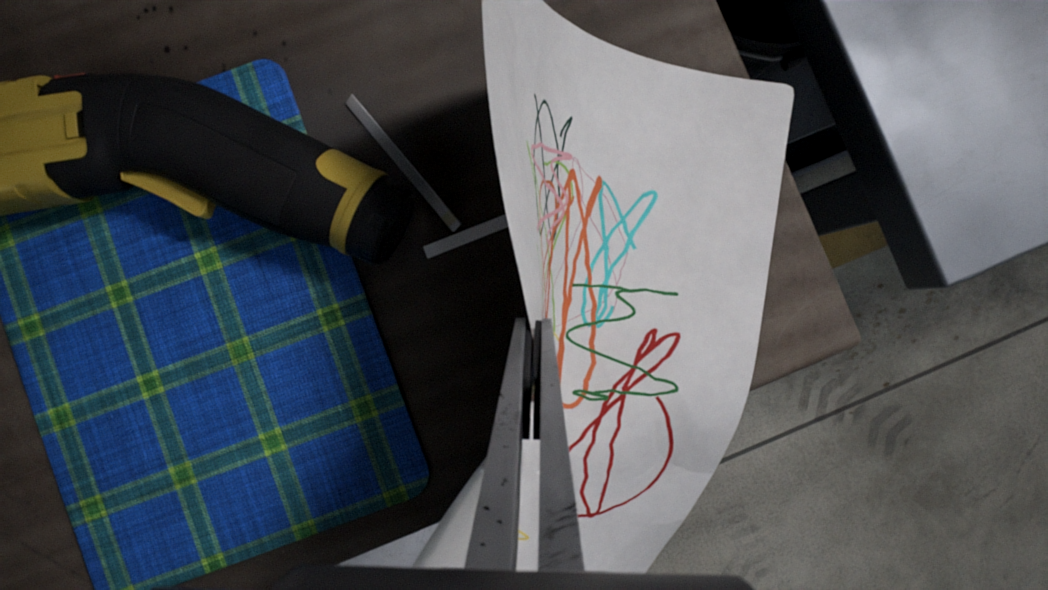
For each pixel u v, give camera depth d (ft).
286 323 1.070
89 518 1.056
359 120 1.090
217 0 1.096
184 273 1.072
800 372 4.030
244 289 1.072
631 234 1.078
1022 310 4.054
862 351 4.038
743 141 1.088
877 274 4.056
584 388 1.066
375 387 1.068
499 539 0.422
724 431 1.094
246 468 1.061
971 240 1.222
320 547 1.064
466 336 1.078
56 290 1.070
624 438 1.071
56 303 1.069
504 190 0.689
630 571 1.222
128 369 1.066
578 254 1.050
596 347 1.072
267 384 1.067
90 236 1.073
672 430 1.079
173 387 1.065
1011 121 1.231
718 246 1.082
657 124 1.080
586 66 1.012
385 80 1.093
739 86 1.091
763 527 3.994
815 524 3.997
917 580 3.988
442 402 1.074
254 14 1.095
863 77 1.232
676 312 1.075
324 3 1.097
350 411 1.066
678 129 1.085
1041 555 3.999
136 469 1.060
